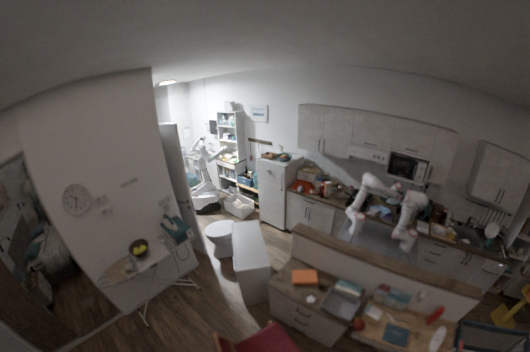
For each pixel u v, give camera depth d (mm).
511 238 1191
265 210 3399
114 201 1498
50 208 935
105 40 501
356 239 1870
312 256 1695
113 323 1522
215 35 893
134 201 1686
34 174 770
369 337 1063
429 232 1834
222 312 1988
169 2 399
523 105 764
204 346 1560
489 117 1261
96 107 1141
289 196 2948
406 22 497
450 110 1600
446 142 1559
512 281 1102
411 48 828
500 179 1186
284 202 3041
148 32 608
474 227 1683
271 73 2945
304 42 1150
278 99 3079
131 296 1763
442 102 1634
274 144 3508
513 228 1203
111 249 1522
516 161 980
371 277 1364
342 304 1338
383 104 2137
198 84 4176
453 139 1492
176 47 998
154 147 1743
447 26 379
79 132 1073
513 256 1140
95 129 1193
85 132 1121
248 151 3991
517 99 730
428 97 1729
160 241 1868
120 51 727
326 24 735
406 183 2308
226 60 1868
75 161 1099
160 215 1986
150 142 1691
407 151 1902
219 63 2037
